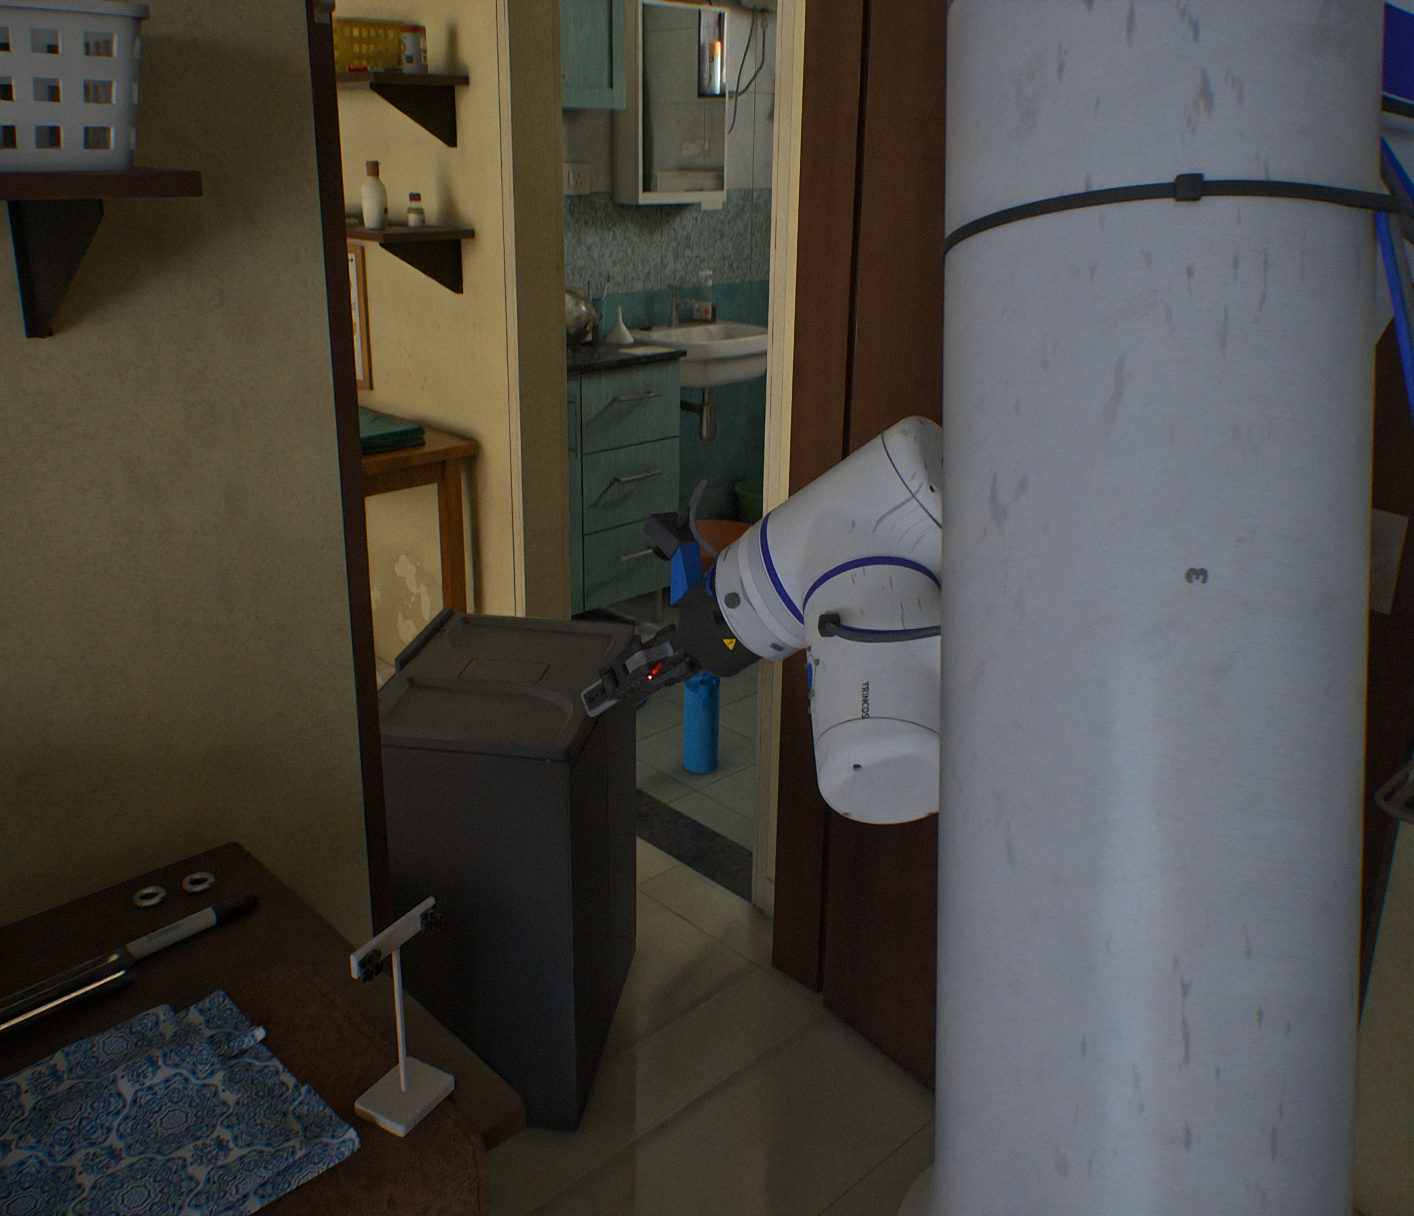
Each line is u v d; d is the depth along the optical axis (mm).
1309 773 353
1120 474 350
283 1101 990
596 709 1068
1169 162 343
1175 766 349
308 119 1282
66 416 1184
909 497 862
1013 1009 375
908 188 1821
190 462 1276
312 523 1386
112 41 1015
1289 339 344
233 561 1332
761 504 4663
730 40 4336
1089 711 357
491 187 2808
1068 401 357
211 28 1197
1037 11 360
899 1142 2016
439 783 1876
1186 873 349
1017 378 369
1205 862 349
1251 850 349
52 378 1168
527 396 2905
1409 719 1373
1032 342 364
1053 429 360
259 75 1238
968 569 390
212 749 1363
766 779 2529
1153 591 348
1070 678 359
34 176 917
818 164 1978
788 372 2271
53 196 928
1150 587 348
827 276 2008
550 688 2021
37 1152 926
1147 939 352
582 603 3860
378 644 3626
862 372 1960
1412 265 538
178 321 1236
